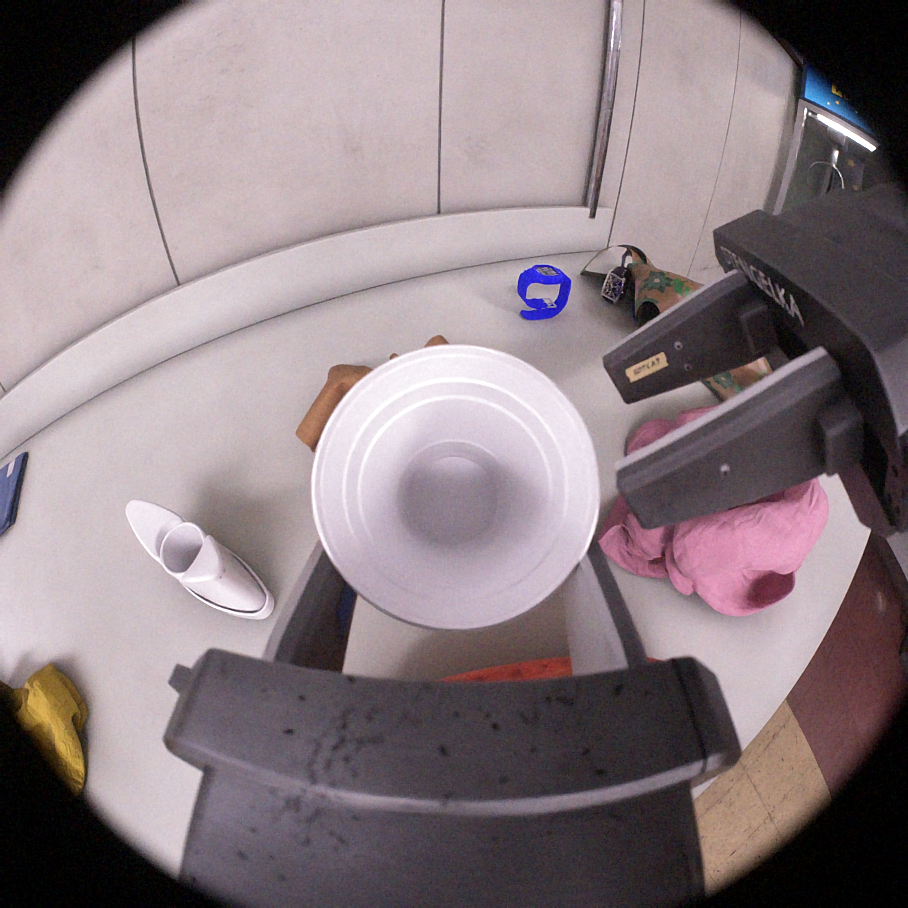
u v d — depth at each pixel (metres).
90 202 0.245
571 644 0.099
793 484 0.068
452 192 0.519
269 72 0.262
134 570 0.266
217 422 0.386
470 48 0.331
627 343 0.121
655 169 0.616
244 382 0.428
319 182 0.419
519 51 0.351
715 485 0.075
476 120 0.434
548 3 0.277
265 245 0.449
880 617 0.852
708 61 0.388
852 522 0.309
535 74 0.391
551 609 0.276
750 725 0.191
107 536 0.283
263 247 0.450
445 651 0.255
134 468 0.340
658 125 0.524
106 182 0.243
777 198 0.780
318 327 0.498
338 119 0.359
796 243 0.062
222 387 0.422
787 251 0.063
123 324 0.380
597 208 0.627
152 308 0.395
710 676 0.055
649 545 0.270
